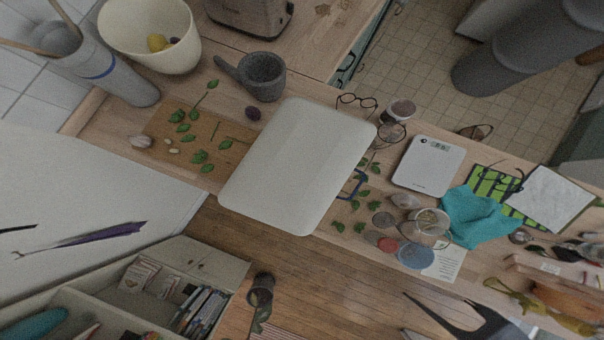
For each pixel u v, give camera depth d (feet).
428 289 4.058
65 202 1.561
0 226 1.276
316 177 0.781
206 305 2.438
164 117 1.251
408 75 4.398
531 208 1.234
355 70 3.124
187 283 2.828
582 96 4.335
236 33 1.360
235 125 1.244
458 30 4.268
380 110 1.312
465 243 1.226
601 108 3.879
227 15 1.226
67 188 1.507
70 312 1.862
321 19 1.363
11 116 1.010
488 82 3.877
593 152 3.573
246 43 1.354
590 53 4.149
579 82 4.359
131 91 1.139
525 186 1.246
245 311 4.051
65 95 1.147
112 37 1.062
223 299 2.681
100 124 1.318
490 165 1.196
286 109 0.816
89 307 1.864
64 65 0.863
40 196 1.375
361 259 4.111
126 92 1.130
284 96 1.324
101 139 1.311
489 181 1.263
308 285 4.080
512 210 1.248
